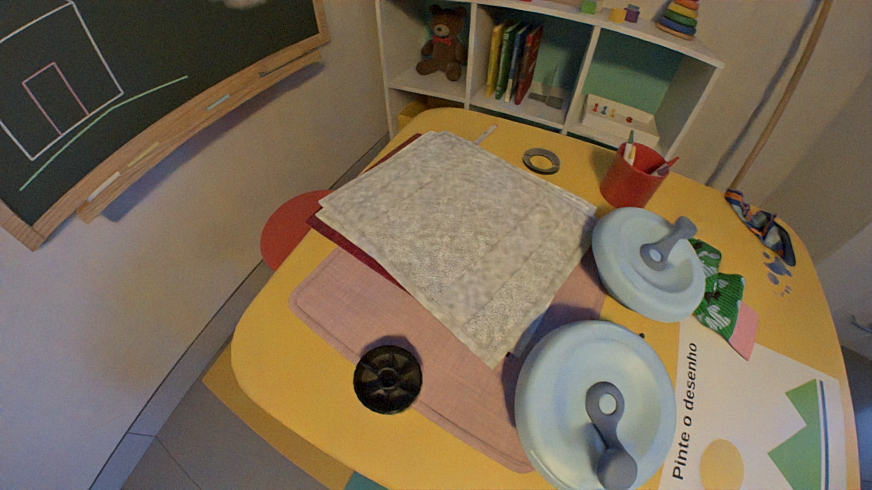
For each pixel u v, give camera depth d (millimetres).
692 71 600
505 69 813
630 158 315
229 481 500
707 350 235
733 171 819
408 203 341
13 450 201
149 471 474
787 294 264
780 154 673
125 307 439
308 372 238
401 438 206
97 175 326
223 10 419
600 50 802
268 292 287
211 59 446
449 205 339
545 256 293
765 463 152
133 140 367
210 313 663
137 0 281
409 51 999
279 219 644
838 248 438
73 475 313
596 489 139
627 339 200
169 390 567
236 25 458
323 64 734
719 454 170
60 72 227
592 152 444
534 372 186
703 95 531
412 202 342
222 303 695
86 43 244
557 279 277
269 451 558
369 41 860
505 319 251
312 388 229
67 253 315
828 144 510
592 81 889
